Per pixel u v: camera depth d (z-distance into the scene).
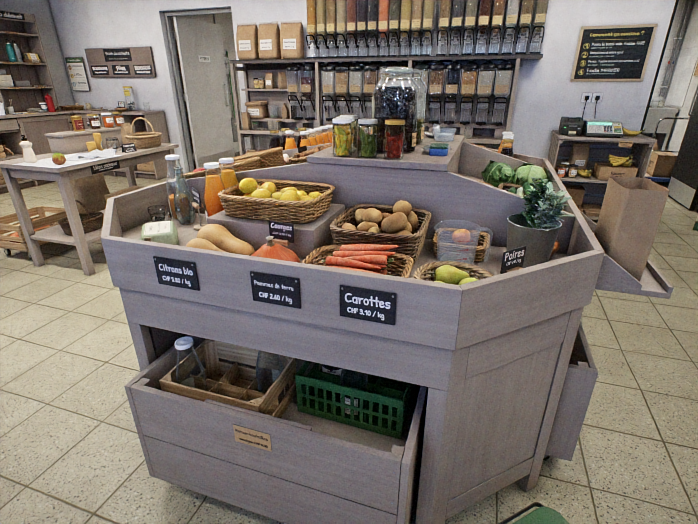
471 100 4.300
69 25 5.547
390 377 0.988
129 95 5.488
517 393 1.102
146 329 1.245
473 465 1.138
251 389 1.314
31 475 1.410
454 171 1.818
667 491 1.349
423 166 1.358
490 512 1.285
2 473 1.418
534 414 1.188
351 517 1.068
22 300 2.538
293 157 2.123
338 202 1.516
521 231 1.147
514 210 1.326
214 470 1.188
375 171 1.425
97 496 1.338
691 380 1.847
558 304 1.003
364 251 1.118
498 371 1.023
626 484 1.373
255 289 0.995
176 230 1.431
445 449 1.035
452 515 1.180
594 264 1.009
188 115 5.688
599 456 1.475
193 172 1.720
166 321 1.171
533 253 1.158
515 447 1.210
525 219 1.253
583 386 1.247
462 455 1.092
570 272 0.975
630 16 3.652
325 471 1.030
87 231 2.953
